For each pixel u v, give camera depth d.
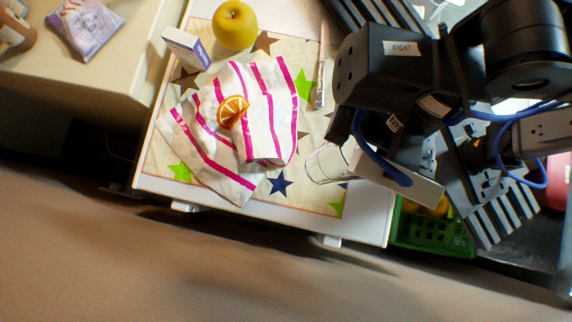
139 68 0.567
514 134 0.413
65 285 0.228
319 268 0.570
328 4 0.648
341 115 0.347
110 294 0.240
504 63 0.177
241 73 0.612
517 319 0.440
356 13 0.619
